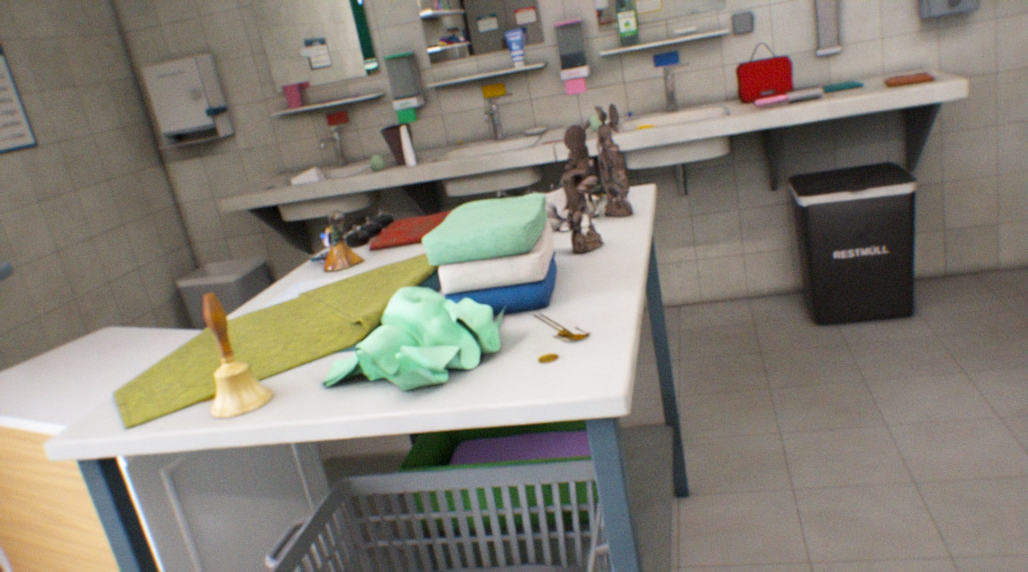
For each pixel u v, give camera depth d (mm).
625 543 997
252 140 3697
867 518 1953
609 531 996
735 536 1981
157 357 1860
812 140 3249
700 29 3189
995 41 3013
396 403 998
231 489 1692
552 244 1355
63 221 3180
